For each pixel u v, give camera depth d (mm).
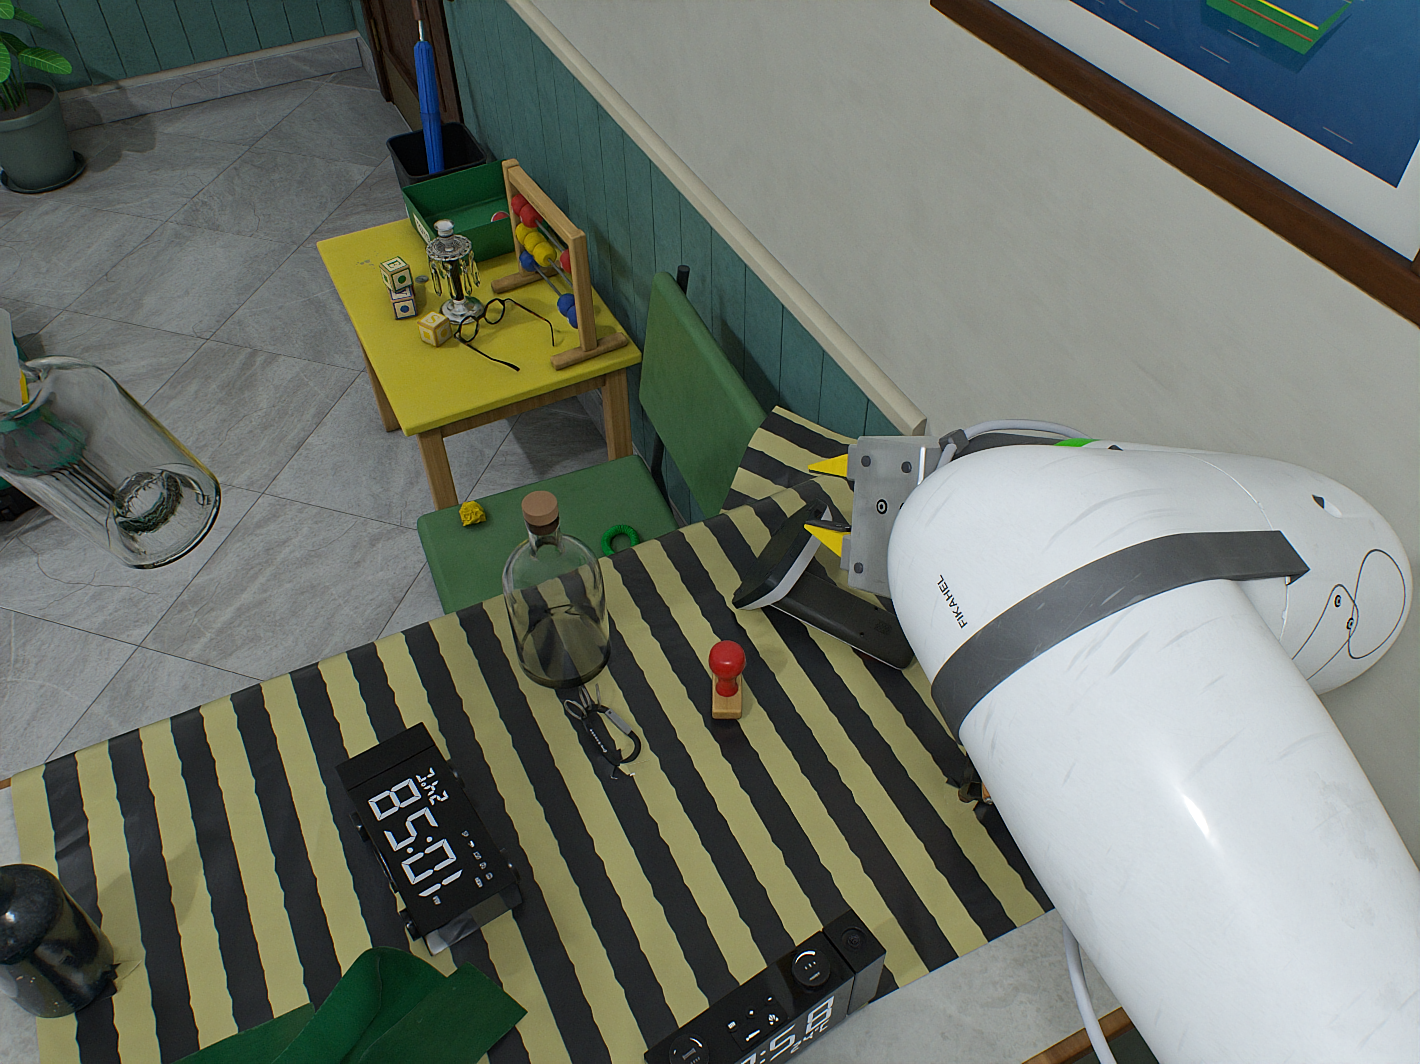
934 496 385
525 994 919
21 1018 914
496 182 2497
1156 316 947
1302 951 300
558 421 2771
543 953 942
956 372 1252
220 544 2516
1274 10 745
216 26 3790
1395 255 722
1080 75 906
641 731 1085
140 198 3501
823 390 1555
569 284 2084
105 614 2387
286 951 947
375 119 3813
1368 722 887
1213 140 822
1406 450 776
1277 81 760
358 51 4036
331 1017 896
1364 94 708
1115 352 1008
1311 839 310
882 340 1377
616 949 943
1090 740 335
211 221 3406
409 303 2210
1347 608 424
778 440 1467
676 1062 788
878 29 1169
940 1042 889
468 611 1186
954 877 980
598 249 2276
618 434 2295
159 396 2863
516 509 1896
